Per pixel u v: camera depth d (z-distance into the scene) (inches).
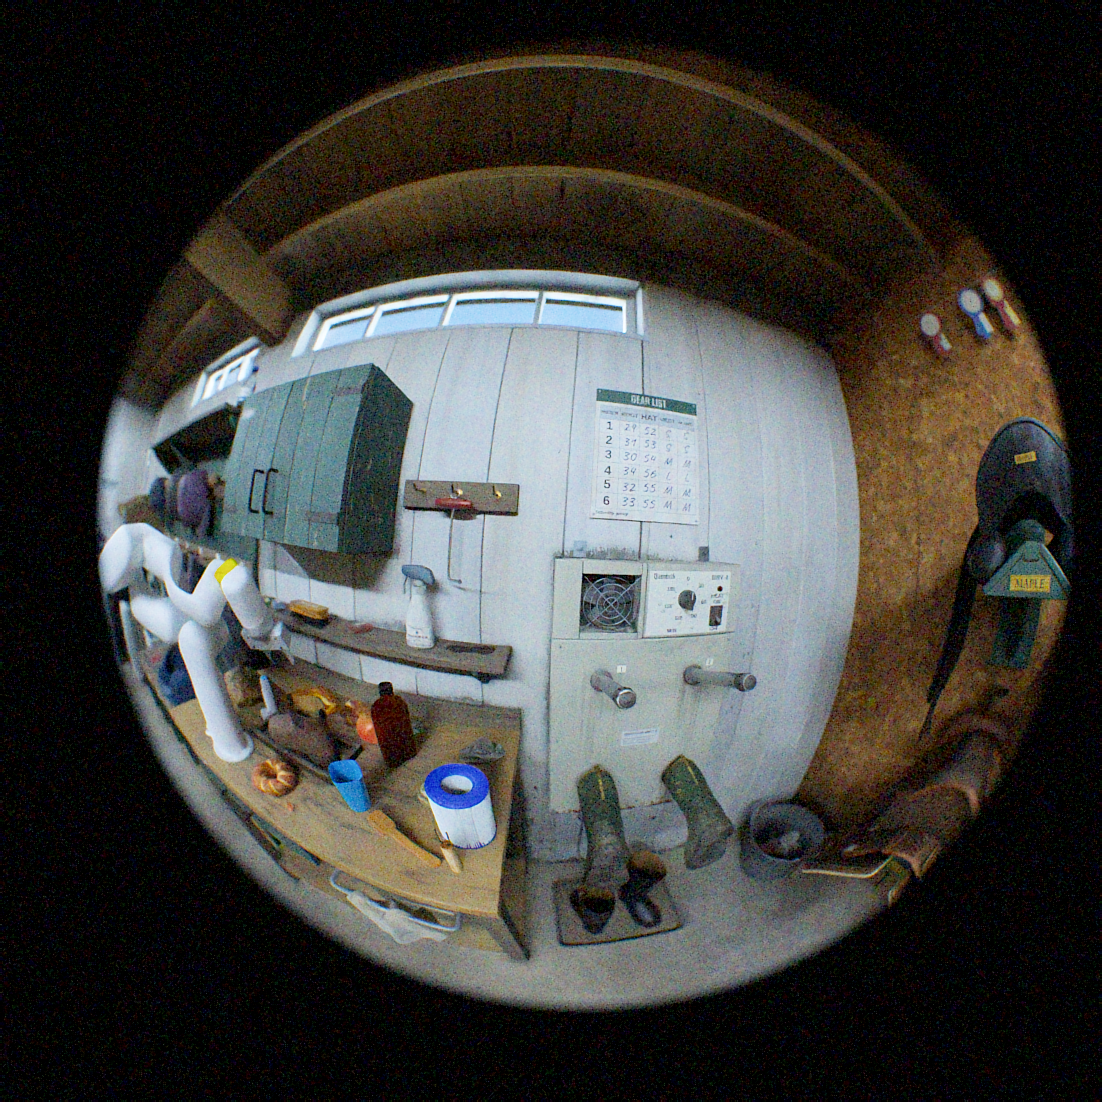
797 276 28.41
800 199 13.71
